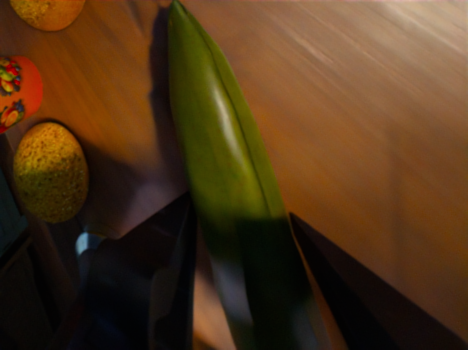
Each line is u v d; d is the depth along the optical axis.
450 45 0.068
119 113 0.138
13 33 0.204
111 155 0.142
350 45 0.080
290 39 0.089
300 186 0.089
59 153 0.139
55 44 0.171
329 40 0.083
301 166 0.088
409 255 0.073
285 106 0.091
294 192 0.090
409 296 0.073
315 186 0.086
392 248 0.075
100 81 0.146
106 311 0.054
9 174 1.817
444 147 0.069
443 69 0.068
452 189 0.068
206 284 0.110
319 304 0.086
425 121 0.071
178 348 0.065
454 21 0.067
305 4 0.087
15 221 1.640
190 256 0.083
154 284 0.055
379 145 0.076
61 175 0.134
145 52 0.127
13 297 1.371
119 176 0.139
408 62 0.072
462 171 0.067
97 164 0.149
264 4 0.094
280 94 0.092
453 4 0.067
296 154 0.089
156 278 0.056
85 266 0.134
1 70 0.153
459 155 0.067
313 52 0.086
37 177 0.136
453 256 0.068
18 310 1.346
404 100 0.073
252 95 0.097
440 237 0.069
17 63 0.173
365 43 0.078
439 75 0.069
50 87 0.175
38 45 0.183
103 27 0.144
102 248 0.065
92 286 0.058
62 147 0.142
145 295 0.052
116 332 0.051
